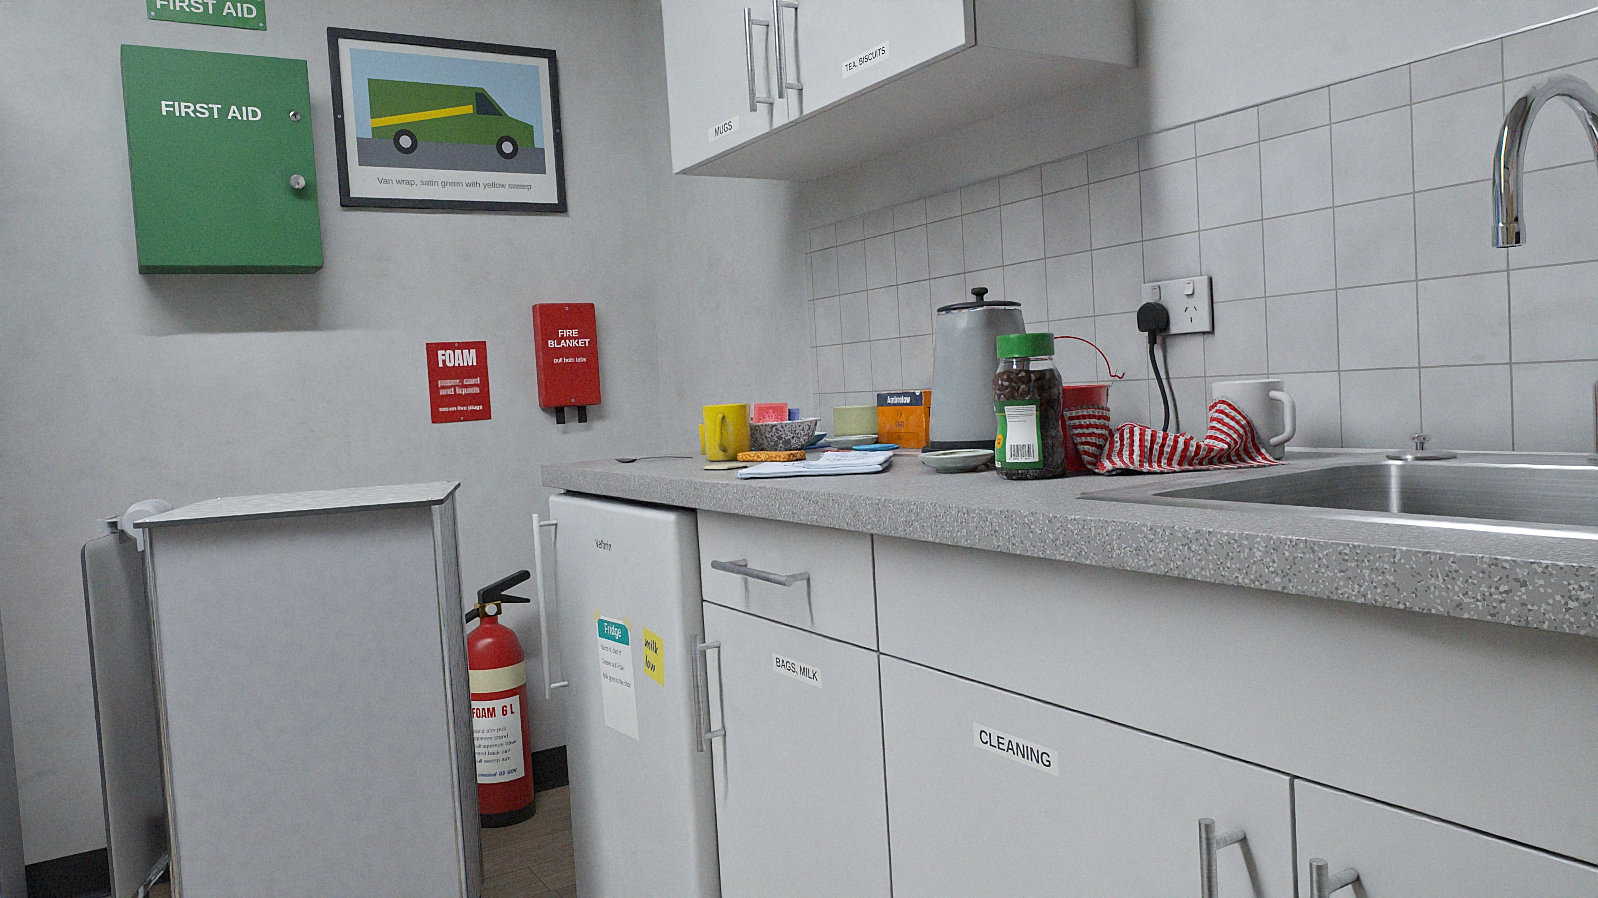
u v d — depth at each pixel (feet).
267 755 5.816
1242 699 2.847
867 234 7.310
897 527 3.834
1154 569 2.889
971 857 3.838
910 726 4.084
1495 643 2.308
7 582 7.821
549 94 9.718
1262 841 2.828
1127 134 5.452
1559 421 3.896
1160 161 5.264
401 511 5.916
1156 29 5.258
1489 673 2.323
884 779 4.259
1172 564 2.838
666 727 5.650
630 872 6.230
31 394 7.878
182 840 5.743
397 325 9.128
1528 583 2.120
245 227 8.109
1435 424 4.262
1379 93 4.349
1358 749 2.586
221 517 5.669
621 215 10.102
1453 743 2.398
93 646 5.690
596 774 6.579
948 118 6.212
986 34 4.885
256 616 5.781
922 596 3.963
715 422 6.179
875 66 5.387
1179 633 3.002
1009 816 3.653
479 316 9.466
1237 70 4.906
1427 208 4.226
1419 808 2.473
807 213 7.955
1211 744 2.940
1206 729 2.951
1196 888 3.019
